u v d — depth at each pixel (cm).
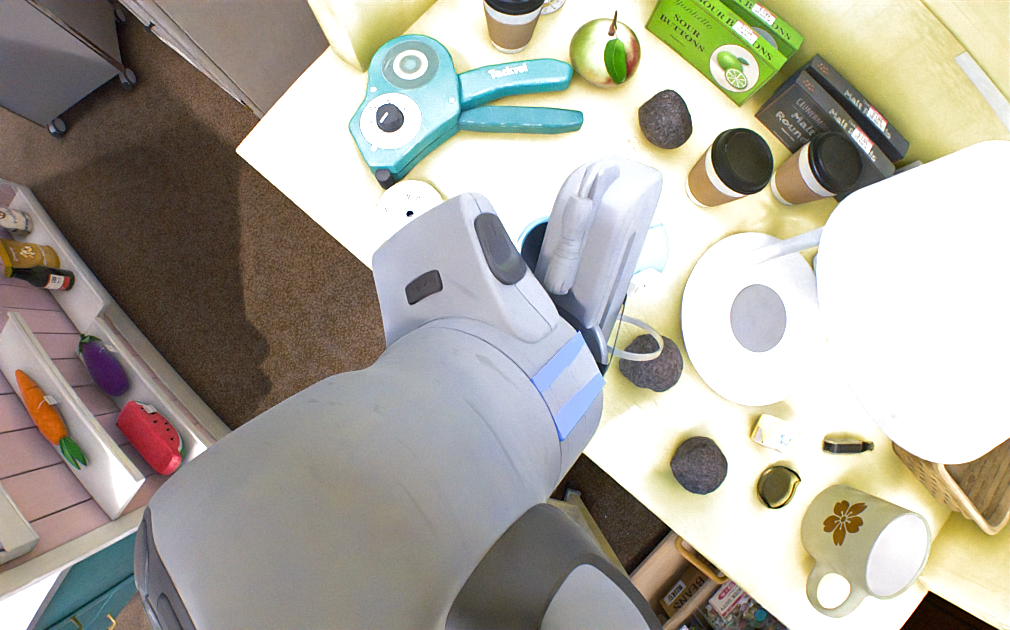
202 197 151.6
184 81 155.4
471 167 51.9
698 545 47.2
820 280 24.6
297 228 147.5
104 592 104.5
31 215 126.1
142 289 152.2
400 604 10.3
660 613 119.6
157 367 141.6
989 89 26.5
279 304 146.8
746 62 42.7
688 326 47.1
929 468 37.8
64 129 159.2
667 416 48.4
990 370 14.7
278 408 13.8
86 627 110.8
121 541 91.1
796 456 46.5
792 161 42.6
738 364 46.3
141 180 154.8
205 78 154.5
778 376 45.7
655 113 45.4
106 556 88.6
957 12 7.5
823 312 24.1
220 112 152.9
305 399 13.9
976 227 14.6
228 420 146.6
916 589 42.8
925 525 33.3
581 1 51.7
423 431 13.0
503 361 16.5
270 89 135.0
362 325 143.8
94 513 78.0
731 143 38.9
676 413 48.4
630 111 50.5
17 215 120.2
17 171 162.6
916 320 18.0
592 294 21.8
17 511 59.8
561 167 51.0
